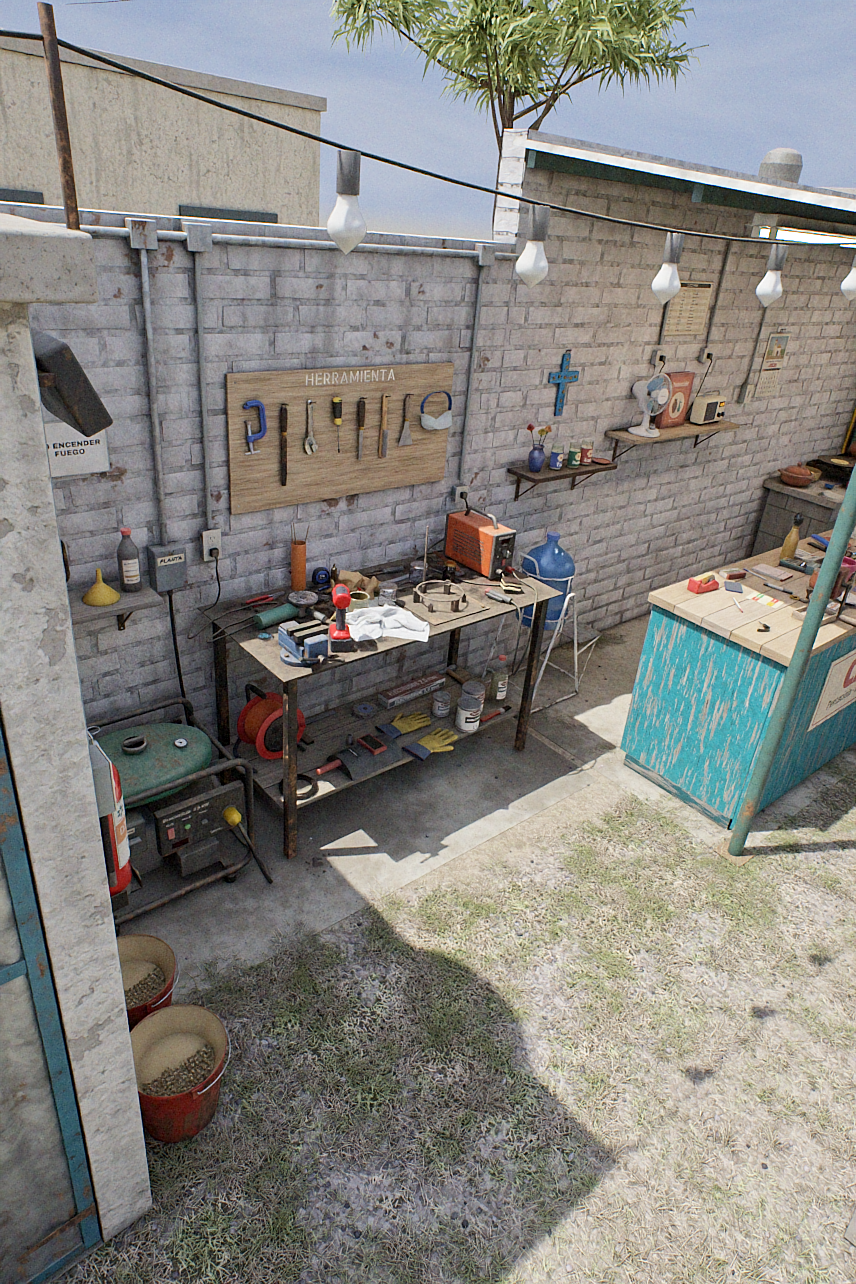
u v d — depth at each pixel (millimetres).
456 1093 2378
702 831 3531
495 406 3761
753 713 3302
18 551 1167
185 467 2889
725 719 3412
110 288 2482
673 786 3716
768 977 2859
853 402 6245
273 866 3116
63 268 970
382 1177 2154
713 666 3394
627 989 2760
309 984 2655
